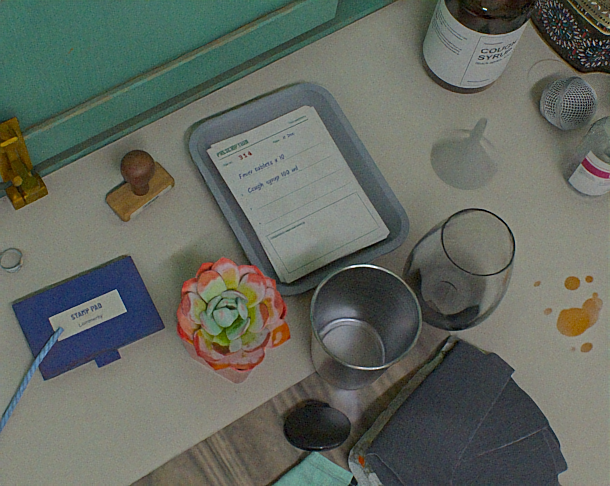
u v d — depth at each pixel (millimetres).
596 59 972
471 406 791
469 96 972
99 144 907
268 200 899
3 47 728
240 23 890
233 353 762
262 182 905
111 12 767
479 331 874
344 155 928
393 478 768
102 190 898
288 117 935
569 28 962
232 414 826
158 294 862
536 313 885
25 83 780
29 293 853
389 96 964
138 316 838
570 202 934
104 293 844
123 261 857
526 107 972
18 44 735
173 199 900
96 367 832
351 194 908
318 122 937
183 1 811
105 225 884
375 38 990
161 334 848
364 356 852
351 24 995
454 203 923
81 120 856
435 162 939
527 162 947
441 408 784
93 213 888
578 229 923
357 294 824
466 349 840
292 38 970
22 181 817
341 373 787
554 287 897
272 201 899
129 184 885
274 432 821
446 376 818
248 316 786
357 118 951
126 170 836
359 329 862
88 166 907
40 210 885
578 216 928
